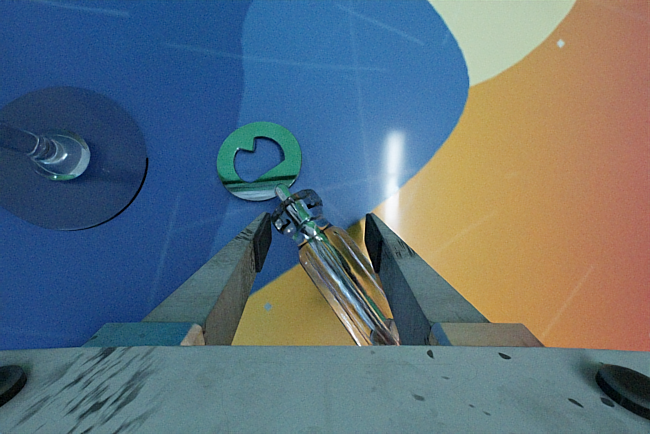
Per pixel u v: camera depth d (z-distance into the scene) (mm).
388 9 164
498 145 164
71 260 150
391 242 109
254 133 153
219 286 80
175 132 155
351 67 162
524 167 164
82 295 149
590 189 165
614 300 163
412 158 161
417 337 73
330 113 160
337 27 162
